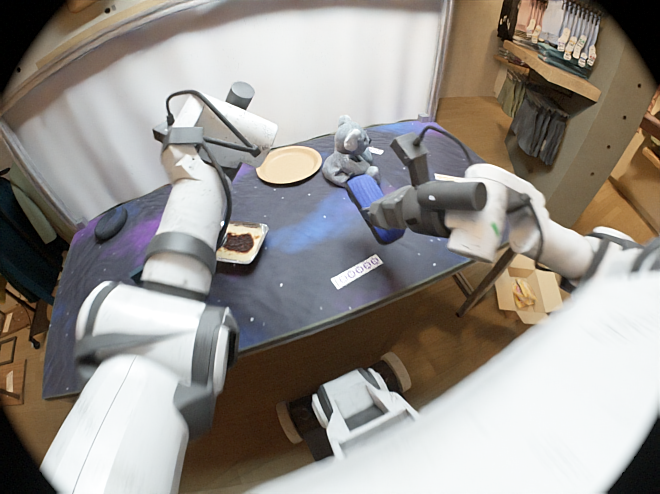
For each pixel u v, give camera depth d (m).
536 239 0.274
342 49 0.743
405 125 1.045
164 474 0.096
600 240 0.265
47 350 0.465
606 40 0.631
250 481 0.875
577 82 0.847
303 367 1.224
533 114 1.251
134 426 0.103
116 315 0.154
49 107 0.445
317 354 1.264
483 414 0.053
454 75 3.030
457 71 2.986
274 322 0.539
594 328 0.056
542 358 0.059
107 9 0.571
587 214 1.782
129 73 0.528
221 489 0.839
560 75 0.876
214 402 0.187
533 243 0.278
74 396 0.420
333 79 0.830
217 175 0.250
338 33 0.692
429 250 0.634
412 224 0.388
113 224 0.714
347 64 0.792
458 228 0.298
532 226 0.287
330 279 0.598
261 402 1.117
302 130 0.946
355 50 0.758
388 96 0.953
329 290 0.581
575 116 1.104
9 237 0.769
